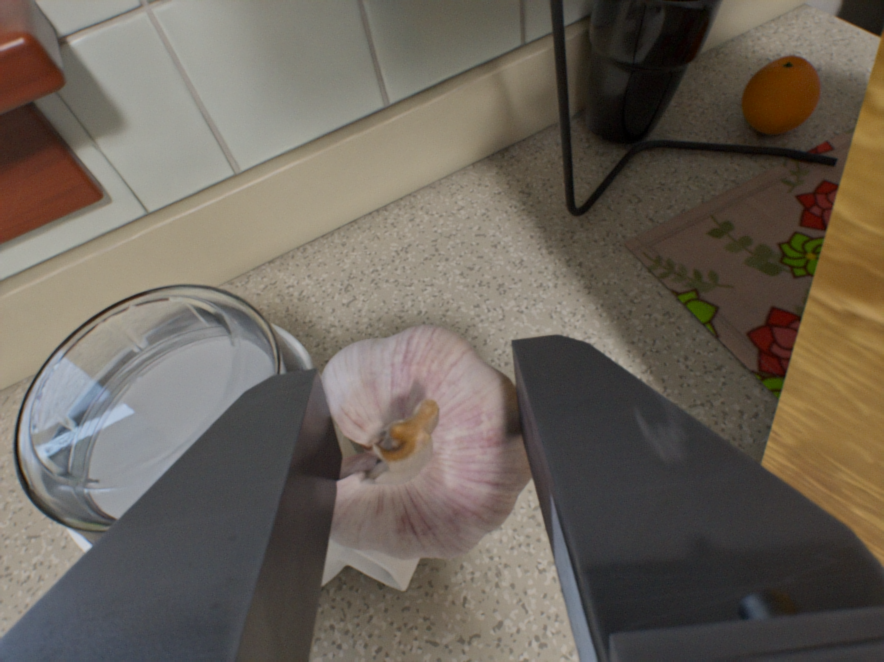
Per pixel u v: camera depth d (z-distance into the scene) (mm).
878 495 199
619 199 418
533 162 453
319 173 400
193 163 365
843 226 134
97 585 82
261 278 427
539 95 445
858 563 68
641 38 368
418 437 95
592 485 84
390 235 432
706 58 494
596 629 66
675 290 365
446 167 451
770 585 67
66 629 76
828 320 159
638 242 391
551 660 264
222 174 379
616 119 421
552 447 92
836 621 56
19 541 337
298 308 405
